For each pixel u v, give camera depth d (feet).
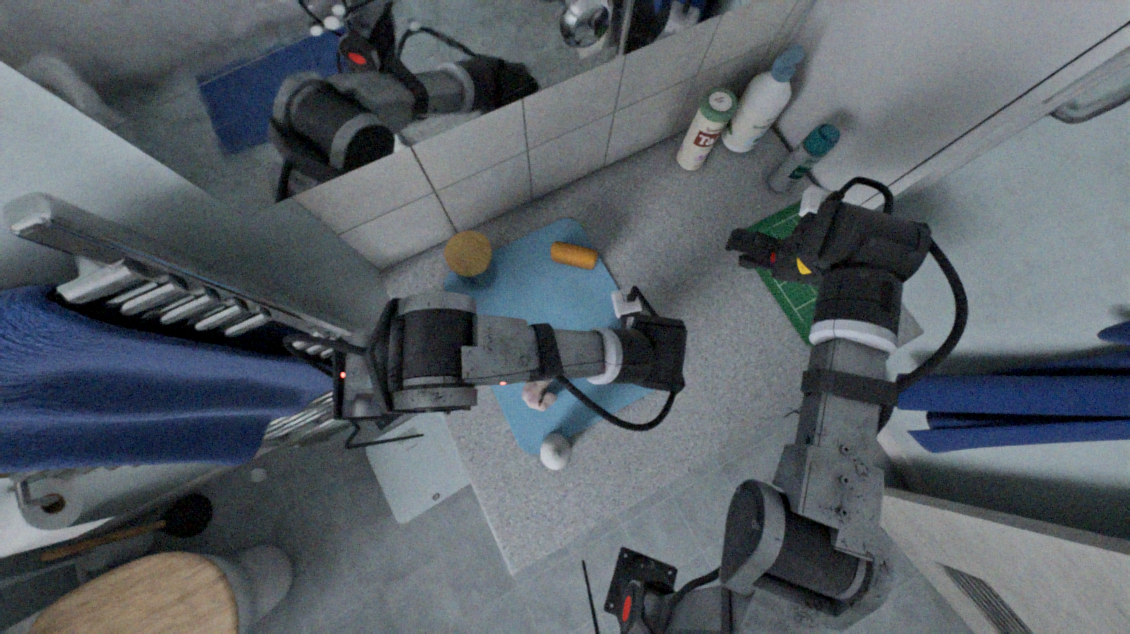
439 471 4.716
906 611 4.490
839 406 1.003
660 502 4.735
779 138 2.763
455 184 2.022
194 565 3.200
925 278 3.539
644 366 1.395
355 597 4.458
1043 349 2.982
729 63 2.236
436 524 4.648
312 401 2.971
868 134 2.211
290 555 4.552
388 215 1.984
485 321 1.115
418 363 1.053
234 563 3.608
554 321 2.351
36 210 0.945
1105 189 2.342
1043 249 2.719
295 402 2.590
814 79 2.346
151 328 1.402
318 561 4.540
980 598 3.935
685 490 4.771
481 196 2.228
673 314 2.381
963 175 2.939
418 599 4.461
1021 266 2.873
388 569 4.529
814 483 0.947
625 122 2.260
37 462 1.603
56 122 1.041
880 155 2.204
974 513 3.346
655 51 1.857
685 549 4.616
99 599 3.127
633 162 2.630
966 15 1.641
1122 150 2.220
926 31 1.781
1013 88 1.614
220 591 3.159
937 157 1.967
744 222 2.534
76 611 3.106
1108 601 2.741
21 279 1.382
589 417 2.220
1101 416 2.468
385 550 4.576
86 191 1.228
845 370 1.030
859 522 0.925
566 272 2.426
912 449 4.569
